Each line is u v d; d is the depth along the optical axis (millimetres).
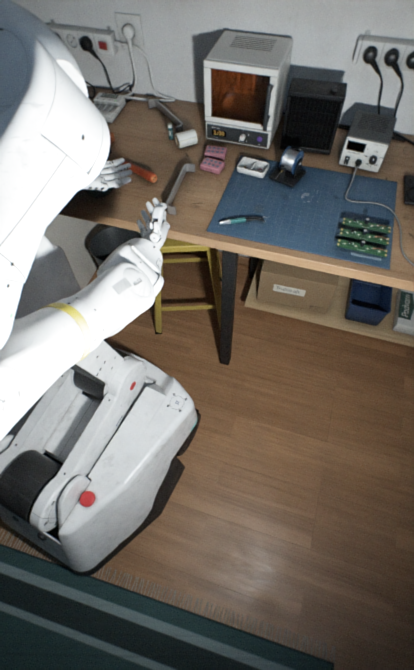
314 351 1668
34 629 1164
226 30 1131
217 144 1197
